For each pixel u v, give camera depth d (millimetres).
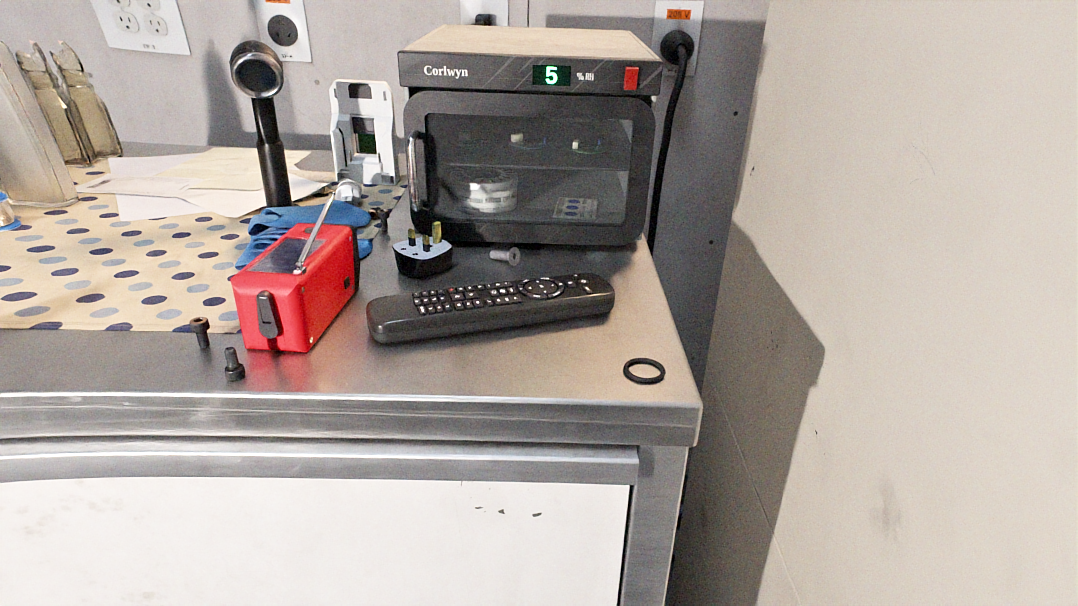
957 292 450
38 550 544
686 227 1428
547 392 477
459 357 516
